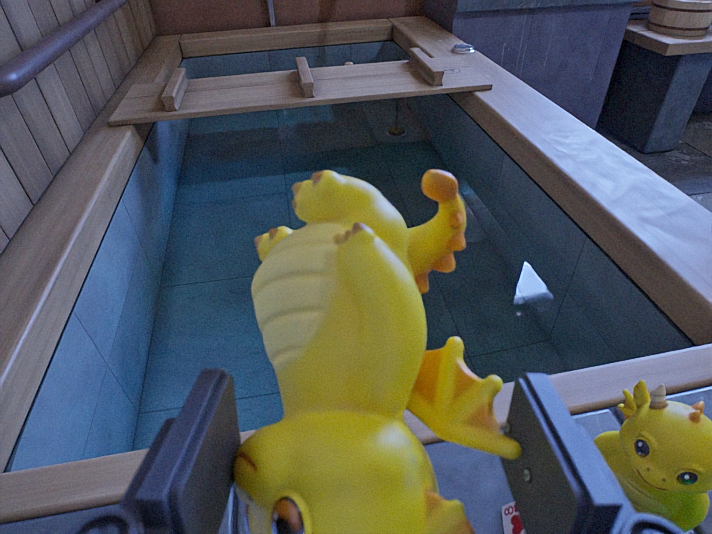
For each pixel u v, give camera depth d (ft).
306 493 0.328
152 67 4.172
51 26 2.698
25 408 1.550
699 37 5.248
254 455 0.352
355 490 0.322
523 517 0.349
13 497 1.156
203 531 0.305
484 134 3.282
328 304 0.385
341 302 0.384
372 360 0.356
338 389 0.375
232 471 0.378
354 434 0.342
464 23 4.825
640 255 1.922
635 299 1.989
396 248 0.423
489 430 0.364
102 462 1.227
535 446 0.329
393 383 0.356
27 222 2.178
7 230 2.033
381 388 0.356
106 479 1.190
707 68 5.489
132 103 3.298
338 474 0.323
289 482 0.335
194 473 0.287
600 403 1.326
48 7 2.689
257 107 3.181
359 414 0.365
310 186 0.417
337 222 0.422
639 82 6.045
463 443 0.378
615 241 2.066
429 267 0.511
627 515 0.278
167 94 3.093
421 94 3.339
